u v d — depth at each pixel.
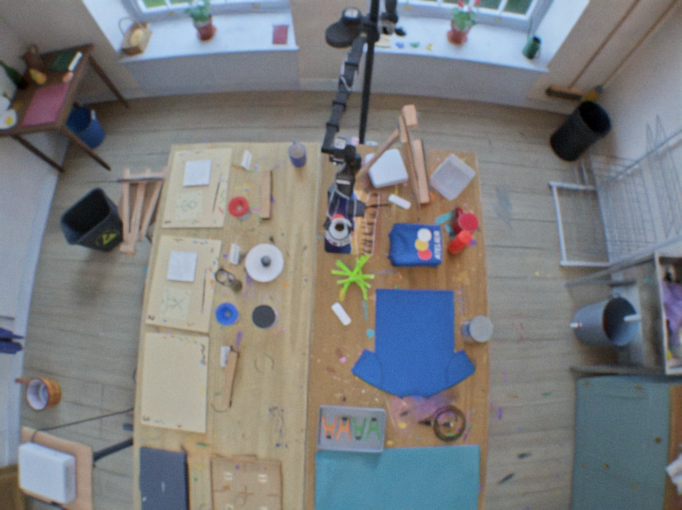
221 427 1.353
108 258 2.292
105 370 2.091
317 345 1.447
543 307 2.220
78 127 2.446
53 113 1.808
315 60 2.348
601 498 1.558
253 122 2.568
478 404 1.381
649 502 1.200
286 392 1.396
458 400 1.387
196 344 1.434
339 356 1.436
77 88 1.965
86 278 2.253
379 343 1.445
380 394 1.396
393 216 1.592
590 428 1.812
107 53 2.144
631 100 2.002
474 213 1.600
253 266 1.523
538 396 2.067
